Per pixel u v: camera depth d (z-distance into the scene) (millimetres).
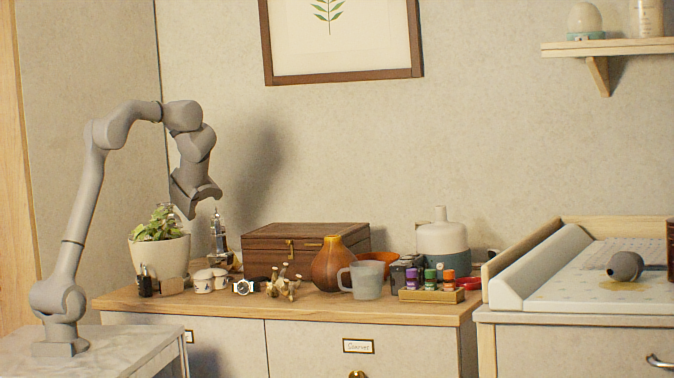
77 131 2893
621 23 2684
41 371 2245
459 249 2711
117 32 3040
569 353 2229
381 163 2993
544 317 2217
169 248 2839
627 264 2281
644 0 2551
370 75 2948
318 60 3011
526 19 2779
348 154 3028
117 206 3037
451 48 2869
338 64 2990
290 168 3104
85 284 2913
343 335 2557
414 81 2922
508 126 2838
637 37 2573
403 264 2622
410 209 2979
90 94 2939
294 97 3068
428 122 2923
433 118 2916
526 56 2793
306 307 2591
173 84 3217
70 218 2410
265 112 3110
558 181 2806
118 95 3044
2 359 2347
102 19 2983
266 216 3156
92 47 2946
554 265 2465
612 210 2760
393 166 2980
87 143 2459
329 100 3027
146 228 2933
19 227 2748
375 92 2971
